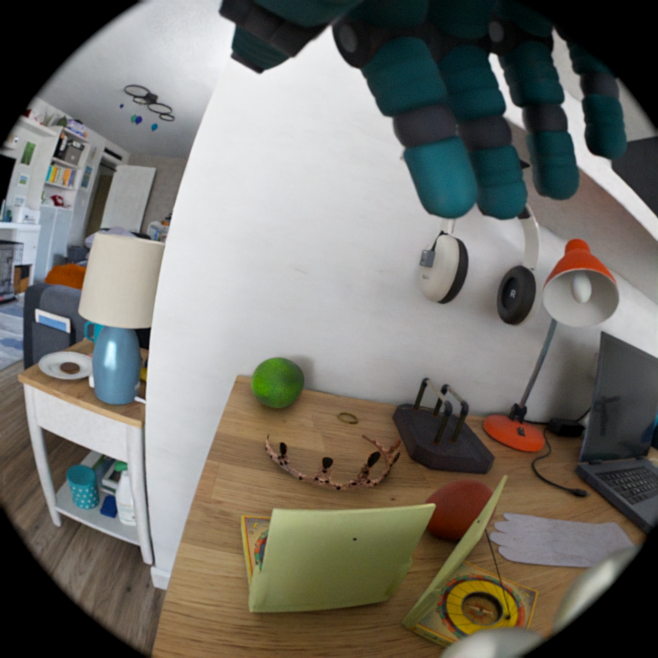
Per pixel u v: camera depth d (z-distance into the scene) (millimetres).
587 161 297
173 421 567
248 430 380
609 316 382
